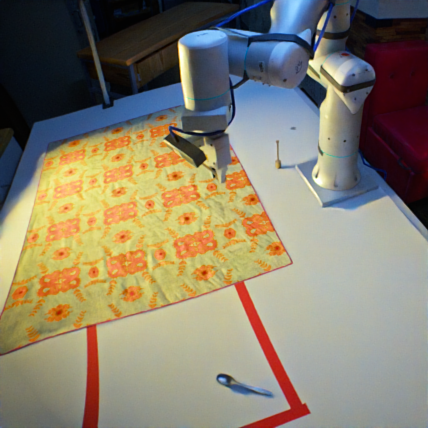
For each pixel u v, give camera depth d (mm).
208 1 6189
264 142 1432
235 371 763
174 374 737
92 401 669
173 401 687
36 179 1208
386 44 2211
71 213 1089
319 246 1065
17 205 1099
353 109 1050
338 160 1163
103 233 1038
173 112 1585
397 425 676
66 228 1037
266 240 1071
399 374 773
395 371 779
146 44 1835
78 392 681
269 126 1516
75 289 873
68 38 2273
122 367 731
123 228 1063
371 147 2468
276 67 687
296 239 1081
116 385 698
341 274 994
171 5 6119
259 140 1441
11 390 685
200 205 1162
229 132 1476
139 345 780
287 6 700
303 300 927
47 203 1115
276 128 1507
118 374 717
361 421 684
